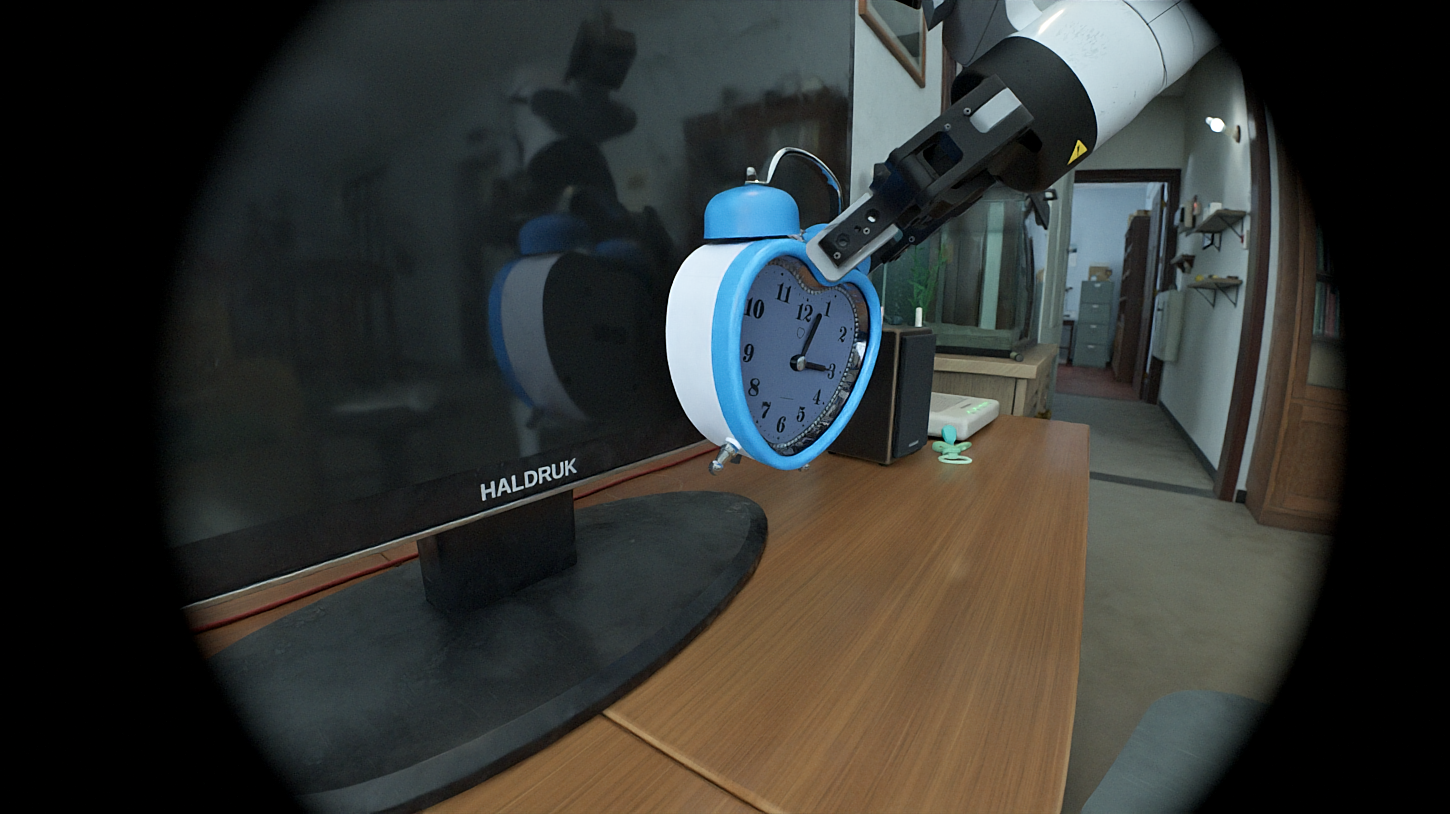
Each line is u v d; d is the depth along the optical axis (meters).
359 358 0.179
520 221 0.226
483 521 0.249
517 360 0.235
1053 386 4.225
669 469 0.540
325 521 0.175
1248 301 2.008
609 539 0.337
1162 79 0.223
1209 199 3.033
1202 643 1.154
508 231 0.222
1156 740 0.542
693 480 0.507
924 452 0.622
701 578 0.297
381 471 0.190
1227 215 2.254
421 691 0.194
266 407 0.155
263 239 0.147
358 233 0.172
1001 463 0.581
